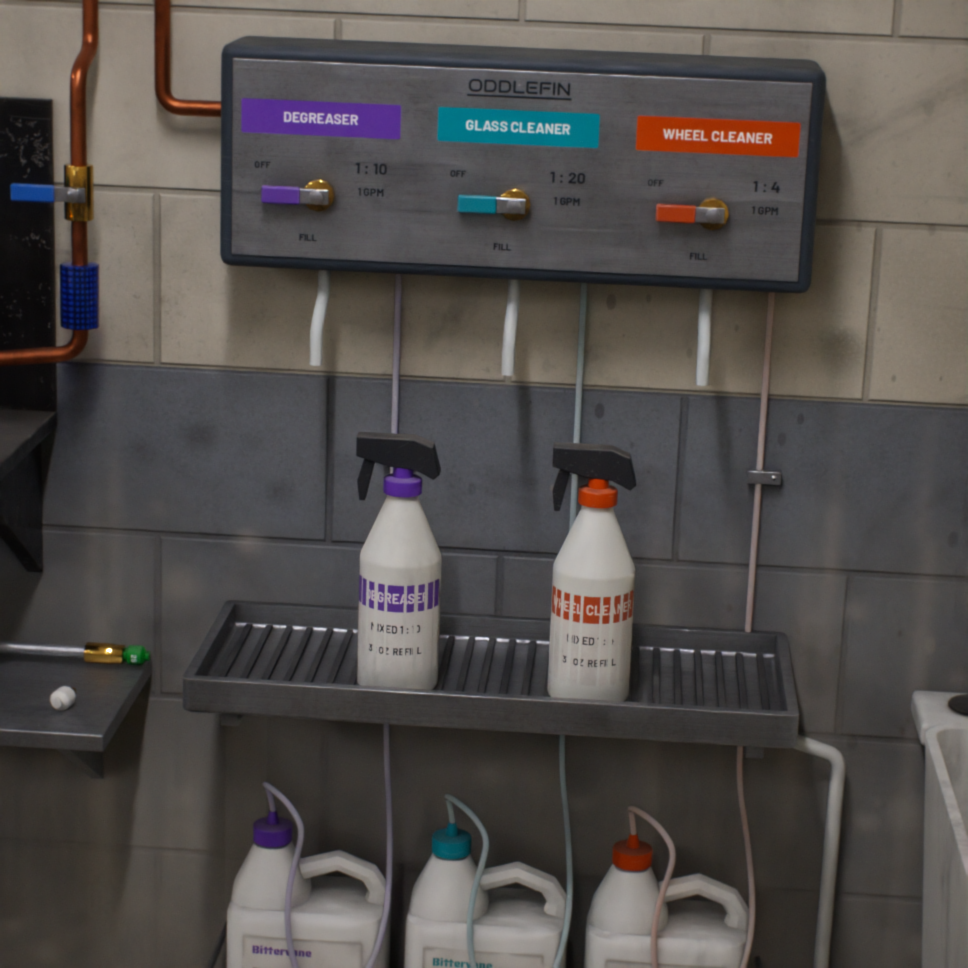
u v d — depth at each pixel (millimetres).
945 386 2588
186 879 2823
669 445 2631
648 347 2602
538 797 2759
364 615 2483
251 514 2691
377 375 2635
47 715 2559
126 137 2584
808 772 2724
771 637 2668
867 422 2606
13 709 2573
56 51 2564
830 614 2670
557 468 2648
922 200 2535
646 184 2431
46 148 2582
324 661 2608
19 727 2522
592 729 2442
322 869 2678
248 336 2634
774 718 2423
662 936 2627
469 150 2436
